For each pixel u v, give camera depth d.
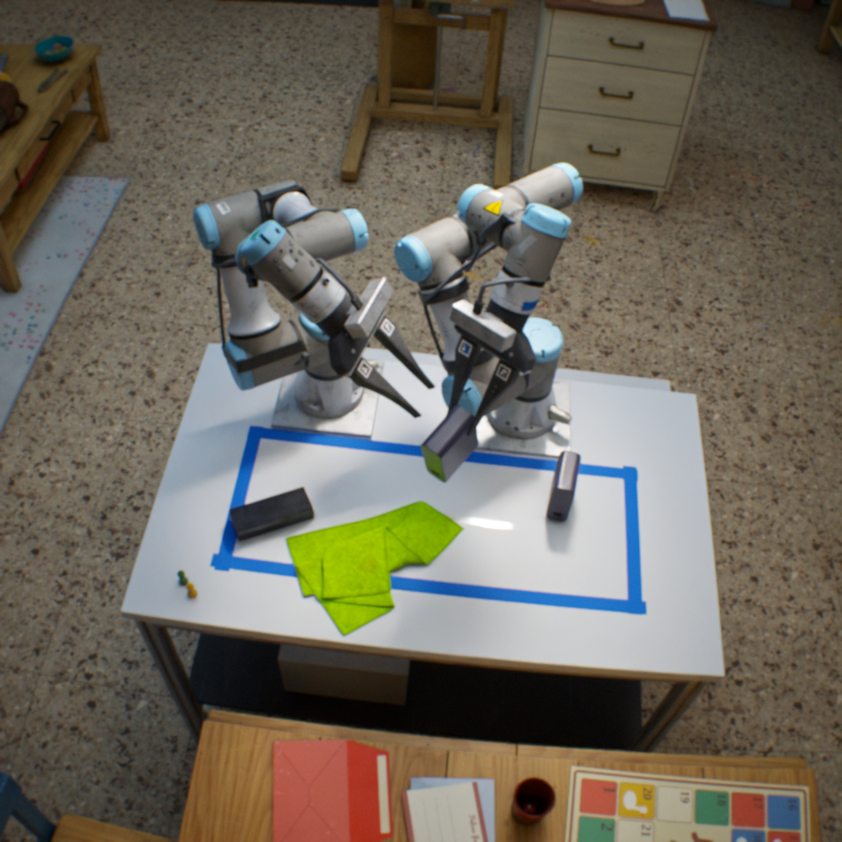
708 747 1.989
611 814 1.170
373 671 1.678
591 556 1.495
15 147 2.668
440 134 3.528
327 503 1.534
